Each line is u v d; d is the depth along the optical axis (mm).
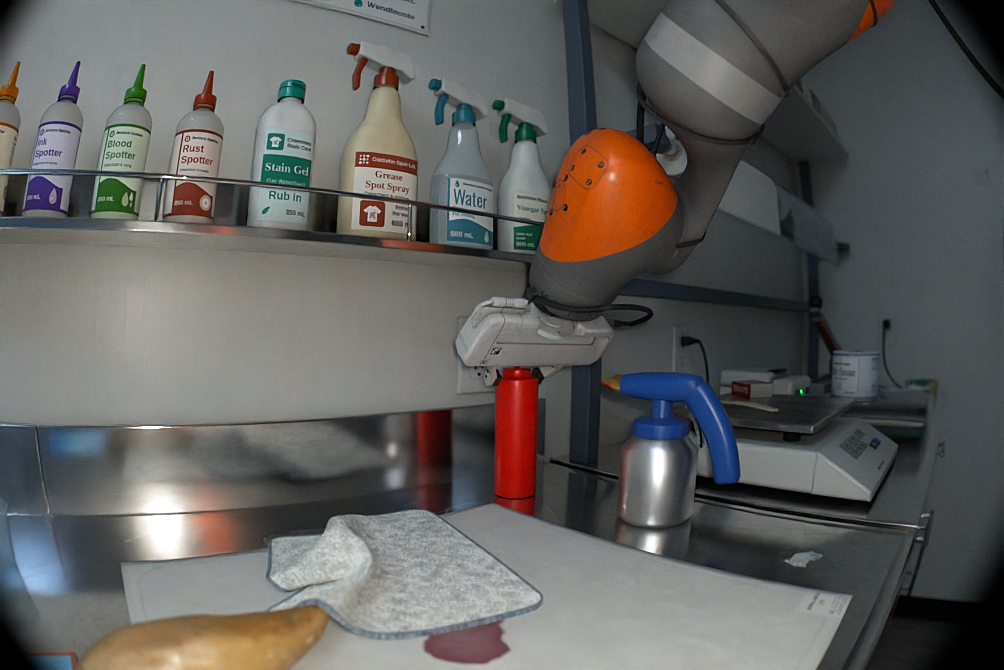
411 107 717
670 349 1112
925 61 1201
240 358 574
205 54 525
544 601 377
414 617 341
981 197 1106
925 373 1322
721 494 623
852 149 1538
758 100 364
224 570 382
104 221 383
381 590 382
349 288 664
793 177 1729
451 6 758
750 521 515
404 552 464
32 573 265
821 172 1659
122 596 291
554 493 677
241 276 575
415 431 704
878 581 308
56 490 402
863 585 311
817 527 460
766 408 687
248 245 528
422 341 731
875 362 860
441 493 676
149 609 284
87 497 427
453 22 761
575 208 493
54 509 396
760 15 320
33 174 330
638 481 538
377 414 672
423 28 720
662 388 555
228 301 565
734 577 382
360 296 674
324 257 642
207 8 517
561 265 535
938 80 1173
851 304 1582
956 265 1219
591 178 472
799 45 324
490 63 808
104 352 467
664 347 1097
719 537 482
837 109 1566
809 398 780
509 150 831
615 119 1008
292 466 595
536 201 749
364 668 272
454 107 764
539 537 519
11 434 370
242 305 576
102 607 265
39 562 288
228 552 425
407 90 713
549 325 615
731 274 1314
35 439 391
